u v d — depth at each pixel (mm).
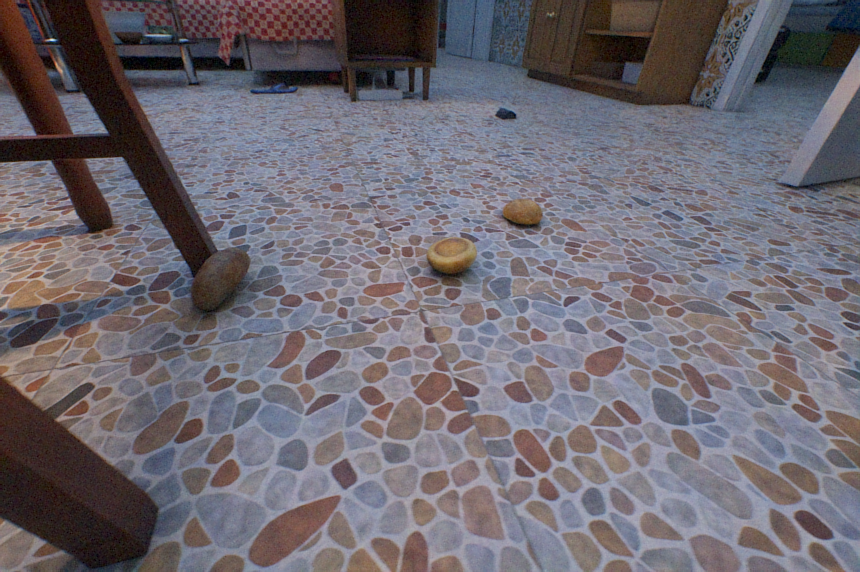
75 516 227
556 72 2373
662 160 1111
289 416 364
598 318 500
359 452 336
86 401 371
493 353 441
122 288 524
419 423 362
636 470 329
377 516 293
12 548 269
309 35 1910
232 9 1762
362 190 850
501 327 480
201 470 319
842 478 329
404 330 470
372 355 433
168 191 477
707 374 424
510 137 1286
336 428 355
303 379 402
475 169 994
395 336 460
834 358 451
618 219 760
